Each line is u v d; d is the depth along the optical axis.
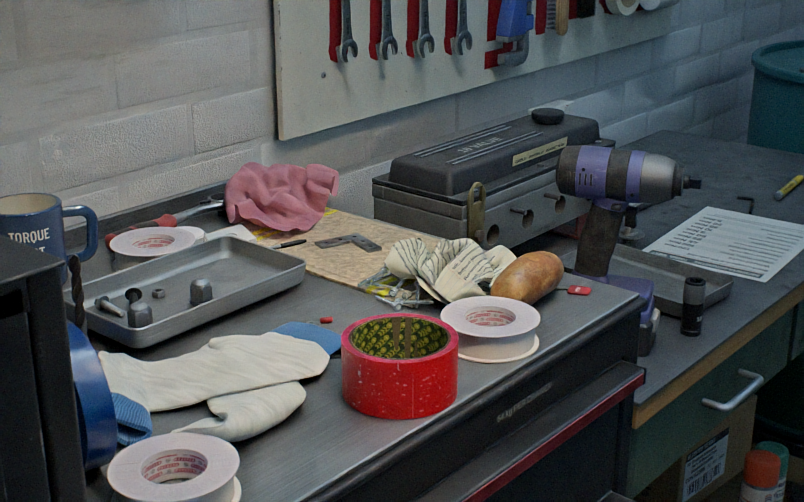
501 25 1.922
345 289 1.232
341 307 1.185
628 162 1.376
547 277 1.165
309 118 1.648
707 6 2.653
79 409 0.825
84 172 1.401
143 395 0.954
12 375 0.694
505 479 1.015
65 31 1.336
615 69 2.380
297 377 1.008
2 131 1.301
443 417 0.974
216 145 1.560
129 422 0.913
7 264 0.697
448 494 0.972
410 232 1.395
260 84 1.601
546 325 1.141
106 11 1.373
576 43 2.176
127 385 0.949
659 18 2.415
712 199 2.061
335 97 1.681
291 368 1.011
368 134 1.808
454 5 1.852
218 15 1.511
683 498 2.291
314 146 1.715
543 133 1.753
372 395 0.956
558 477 1.166
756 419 2.719
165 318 1.130
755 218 1.957
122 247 1.279
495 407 1.030
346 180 1.790
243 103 1.581
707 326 1.532
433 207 1.578
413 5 1.771
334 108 1.685
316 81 1.641
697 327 1.495
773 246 1.824
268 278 1.174
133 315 1.084
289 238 1.375
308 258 1.309
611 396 1.148
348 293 1.221
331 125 1.688
